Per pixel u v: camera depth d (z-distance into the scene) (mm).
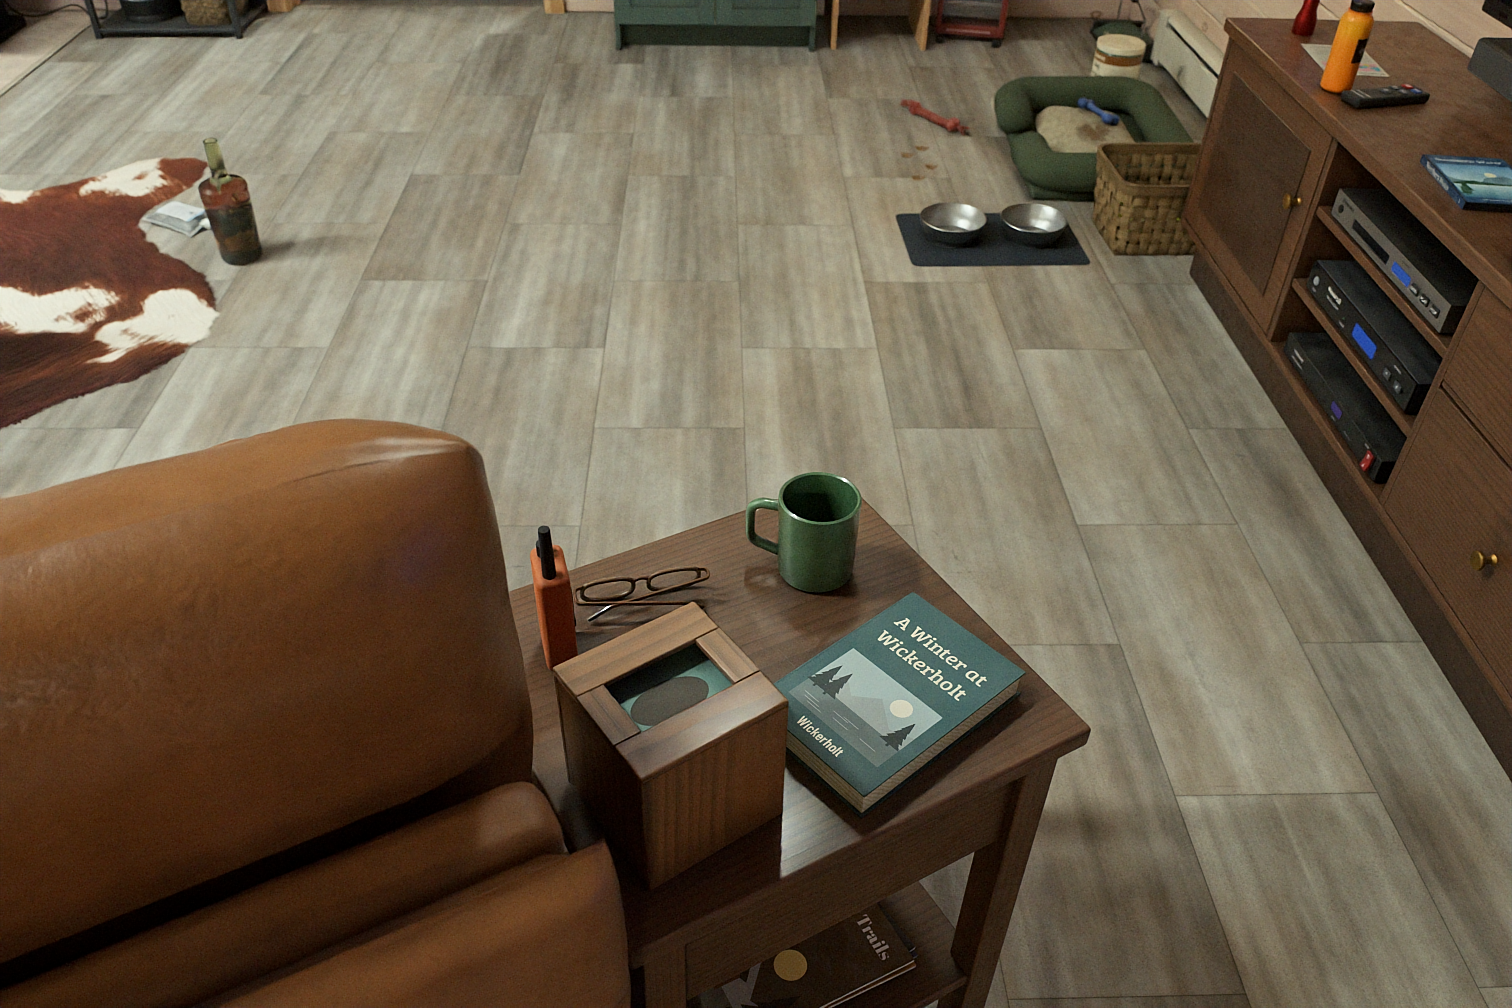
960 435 2391
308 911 640
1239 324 2658
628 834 909
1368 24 2151
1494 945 1533
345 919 641
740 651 931
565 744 968
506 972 635
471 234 3029
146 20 4171
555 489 2231
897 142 3545
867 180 3330
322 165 3343
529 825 687
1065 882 1598
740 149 3480
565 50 4120
